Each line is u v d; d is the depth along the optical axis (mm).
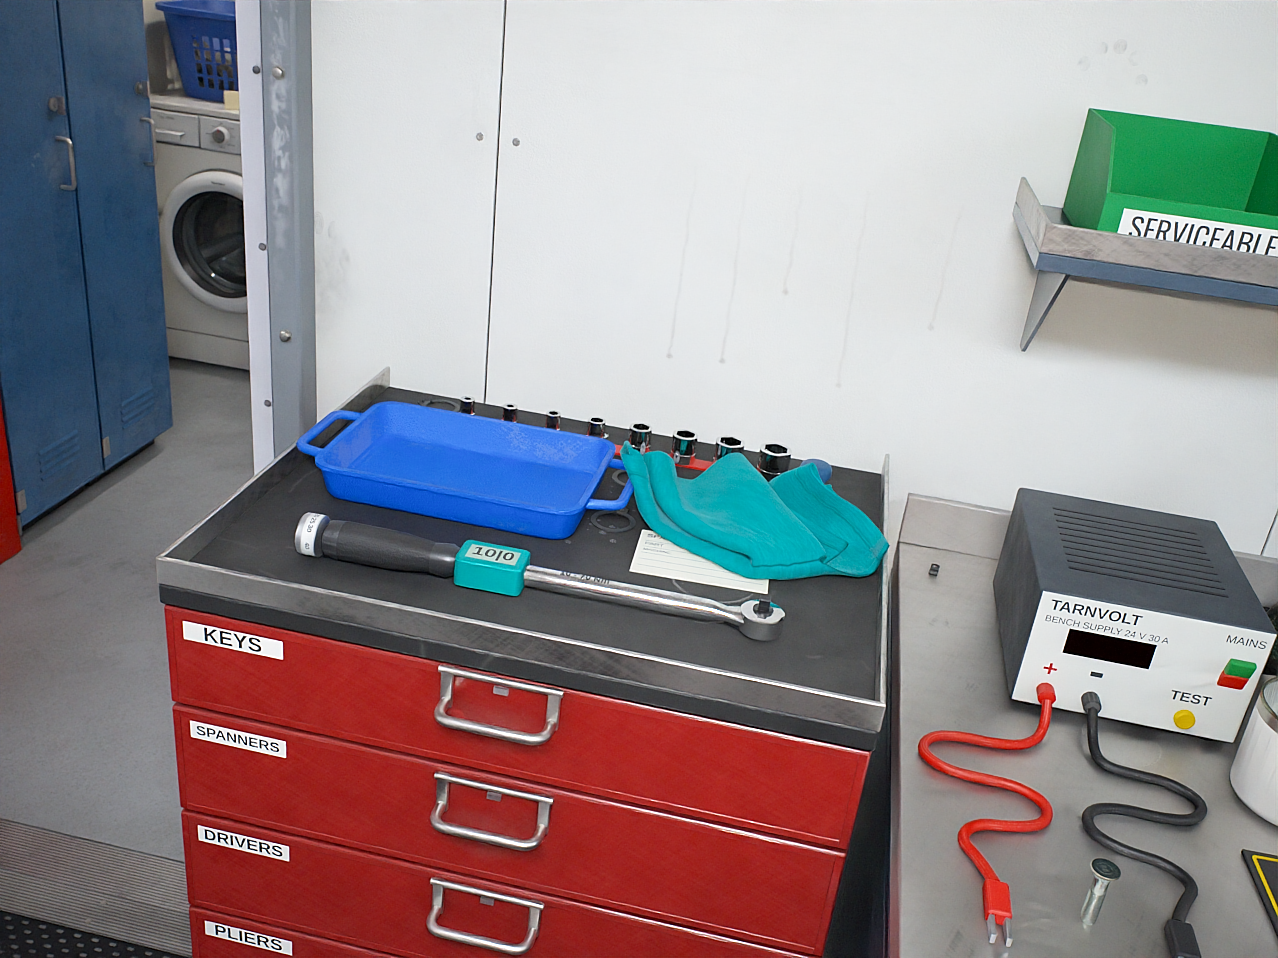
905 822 950
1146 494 1328
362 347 1446
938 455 1357
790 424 1377
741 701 932
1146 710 1083
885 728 1166
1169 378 1271
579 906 1058
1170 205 1004
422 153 1331
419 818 1053
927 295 1285
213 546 1063
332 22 1291
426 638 969
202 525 1048
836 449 1379
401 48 1287
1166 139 1159
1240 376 1255
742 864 1002
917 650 1184
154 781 2203
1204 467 1303
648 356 1377
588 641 990
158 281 3235
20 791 2143
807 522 1191
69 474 2997
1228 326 1237
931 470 1367
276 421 1459
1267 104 1146
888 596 1391
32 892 1933
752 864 1000
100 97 2850
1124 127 1162
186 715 1056
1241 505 1312
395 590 1029
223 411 3724
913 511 1374
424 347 1429
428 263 1384
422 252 1380
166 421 3404
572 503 1206
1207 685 1061
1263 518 1313
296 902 1128
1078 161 1166
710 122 1255
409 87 1303
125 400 3182
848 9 1184
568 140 1293
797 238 1288
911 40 1185
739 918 1027
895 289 1289
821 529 1187
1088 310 1258
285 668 1012
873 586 1126
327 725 1029
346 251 1398
